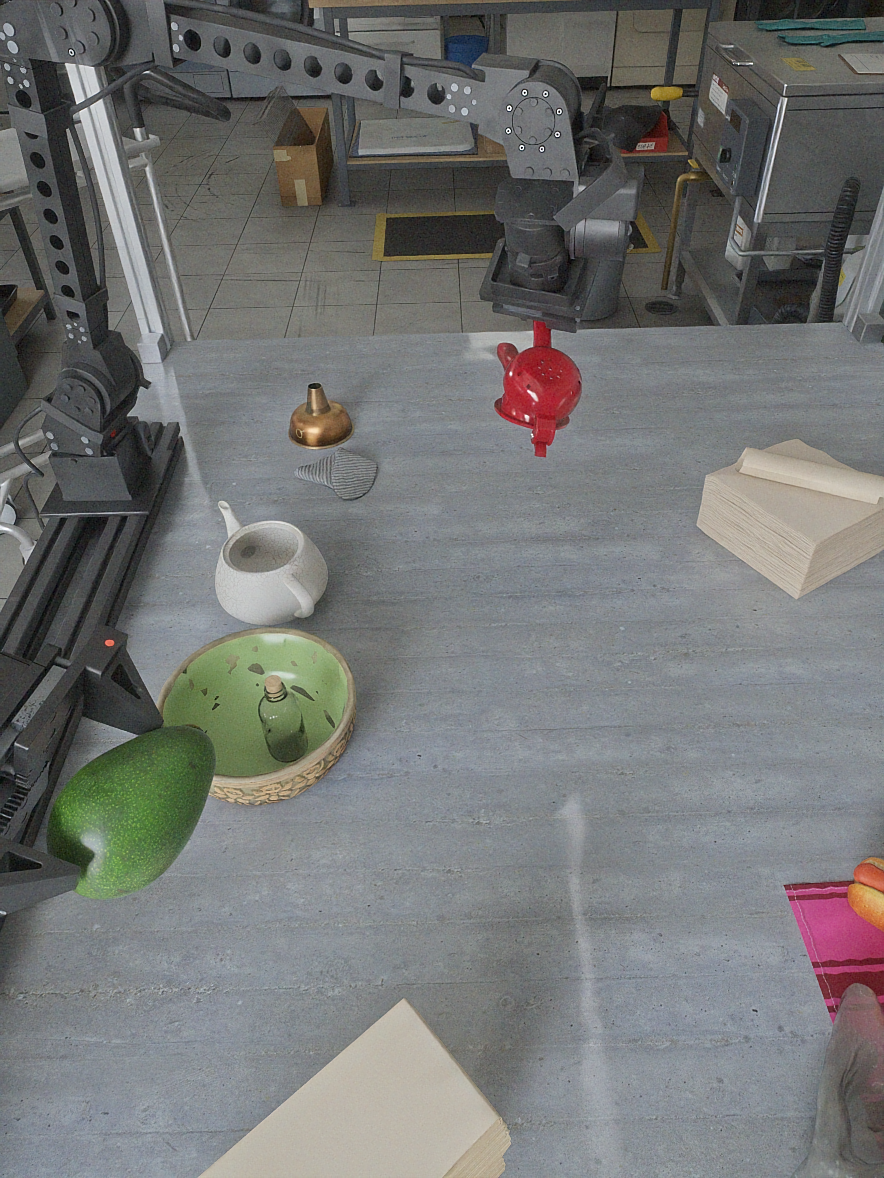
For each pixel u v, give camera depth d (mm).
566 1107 626
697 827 792
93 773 443
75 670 457
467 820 803
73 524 1079
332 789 831
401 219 4051
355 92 730
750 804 809
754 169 2376
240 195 4352
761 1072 640
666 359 1441
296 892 754
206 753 468
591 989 687
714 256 3213
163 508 1167
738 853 772
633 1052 652
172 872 770
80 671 458
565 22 5442
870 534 1017
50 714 435
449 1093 492
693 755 851
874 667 931
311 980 697
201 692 881
